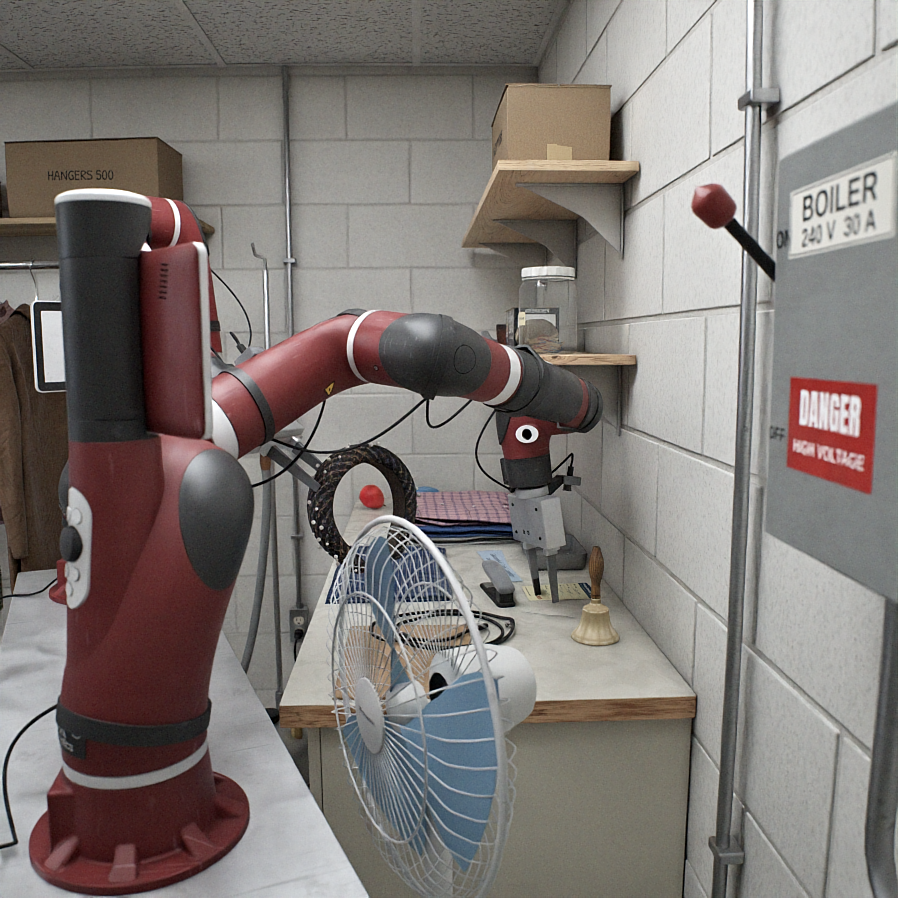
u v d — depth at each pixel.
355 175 2.558
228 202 2.556
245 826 0.780
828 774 0.770
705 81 1.081
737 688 0.954
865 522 0.510
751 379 0.907
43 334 1.406
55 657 1.224
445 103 2.539
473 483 2.697
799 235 0.593
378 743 0.828
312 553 2.710
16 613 1.428
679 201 1.204
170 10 2.067
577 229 1.970
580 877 1.189
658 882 1.195
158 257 0.681
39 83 2.489
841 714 0.746
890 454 0.481
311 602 2.731
